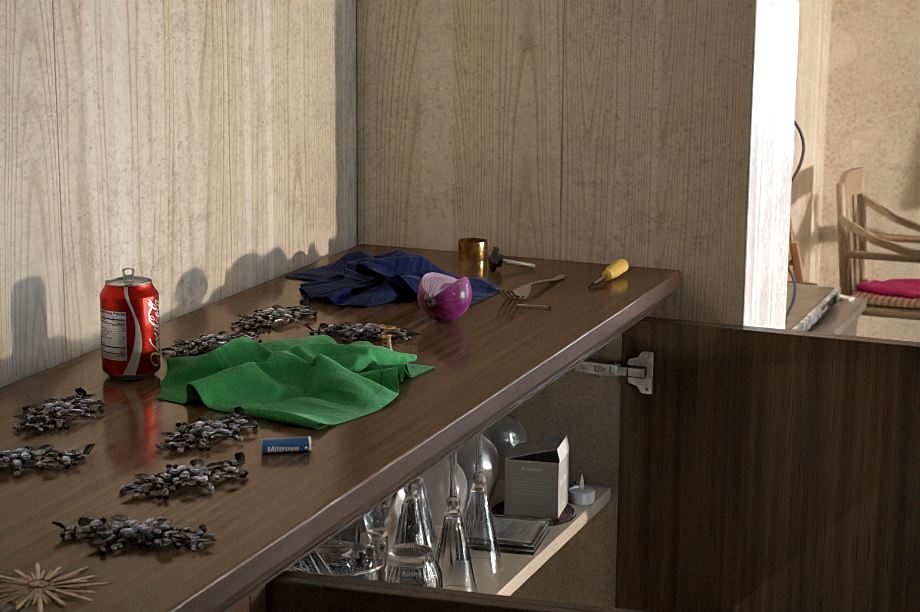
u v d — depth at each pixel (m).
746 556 2.734
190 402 2.064
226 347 2.174
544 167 2.857
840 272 5.871
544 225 2.876
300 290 2.602
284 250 2.768
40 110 2.172
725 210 2.766
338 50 2.876
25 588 1.515
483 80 2.866
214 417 2.014
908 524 2.633
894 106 6.271
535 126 2.849
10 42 2.108
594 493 2.736
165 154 2.435
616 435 2.789
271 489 1.777
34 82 2.156
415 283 2.564
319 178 2.854
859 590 2.679
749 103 2.721
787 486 2.689
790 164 2.990
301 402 2.056
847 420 2.637
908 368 2.589
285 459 1.869
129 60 2.337
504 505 2.668
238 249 2.639
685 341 2.704
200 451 1.894
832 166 6.387
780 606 2.729
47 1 2.166
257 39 2.636
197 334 2.381
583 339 2.394
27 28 2.135
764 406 2.678
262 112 2.668
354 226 2.984
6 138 2.116
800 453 2.672
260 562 1.618
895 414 2.609
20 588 1.525
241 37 2.593
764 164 2.823
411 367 2.217
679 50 2.744
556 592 2.877
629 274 2.763
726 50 2.718
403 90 2.918
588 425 2.803
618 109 2.796
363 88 2.942
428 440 1.945
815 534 2.687
